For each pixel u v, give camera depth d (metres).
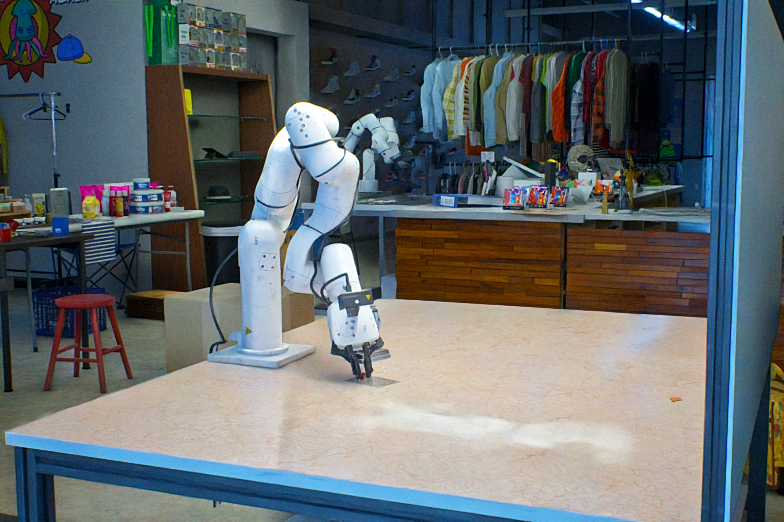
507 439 1.719
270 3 9.433
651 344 2.522
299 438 1.731
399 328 2.757
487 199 5.050
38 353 5.920
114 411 1.912
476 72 9.228
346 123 12.152
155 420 1.848
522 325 2.794
